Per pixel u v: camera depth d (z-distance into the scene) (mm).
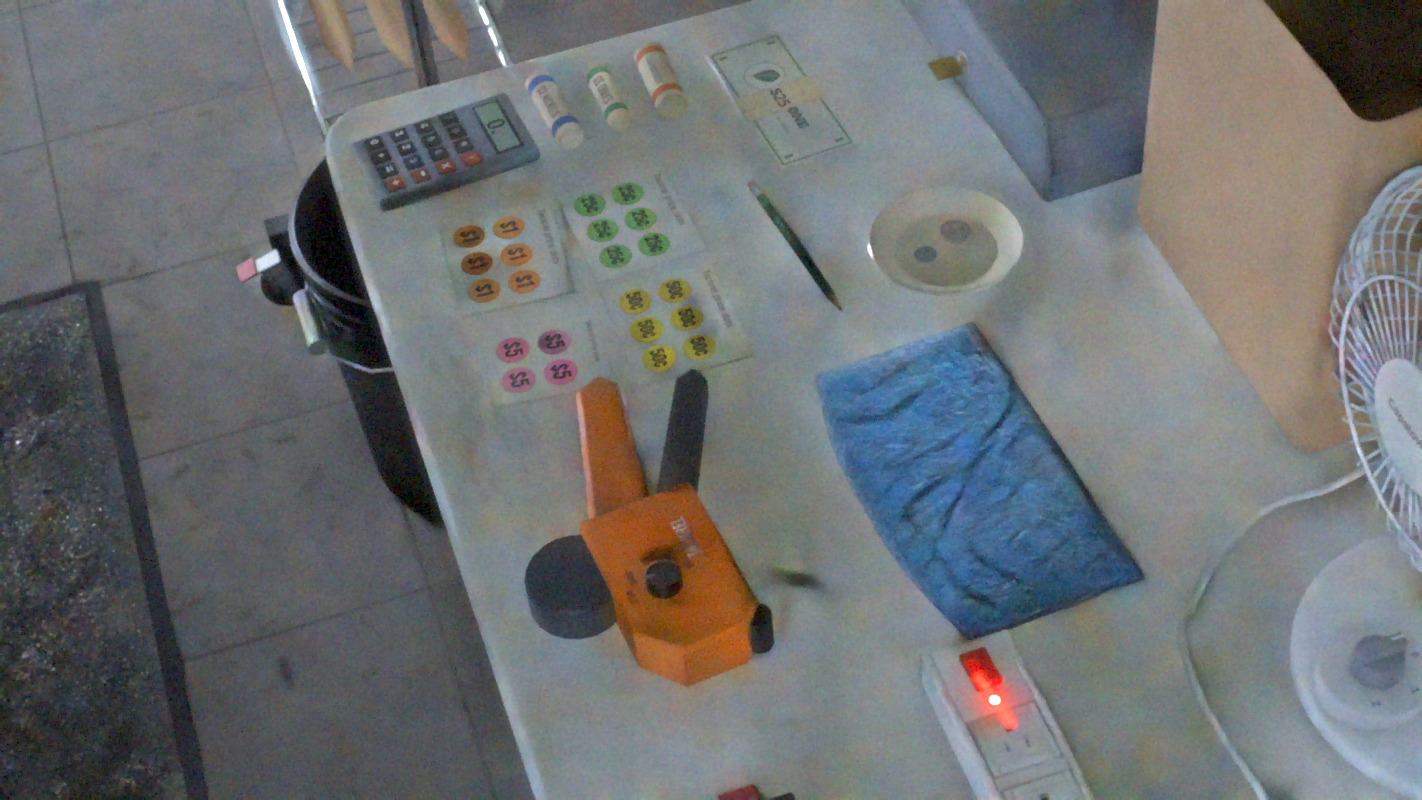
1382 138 1318
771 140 1780
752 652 1447
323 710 2347
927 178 1743
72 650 2414
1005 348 1617
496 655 1468
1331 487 1505
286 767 2302
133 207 2893
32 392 2674
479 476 1571
